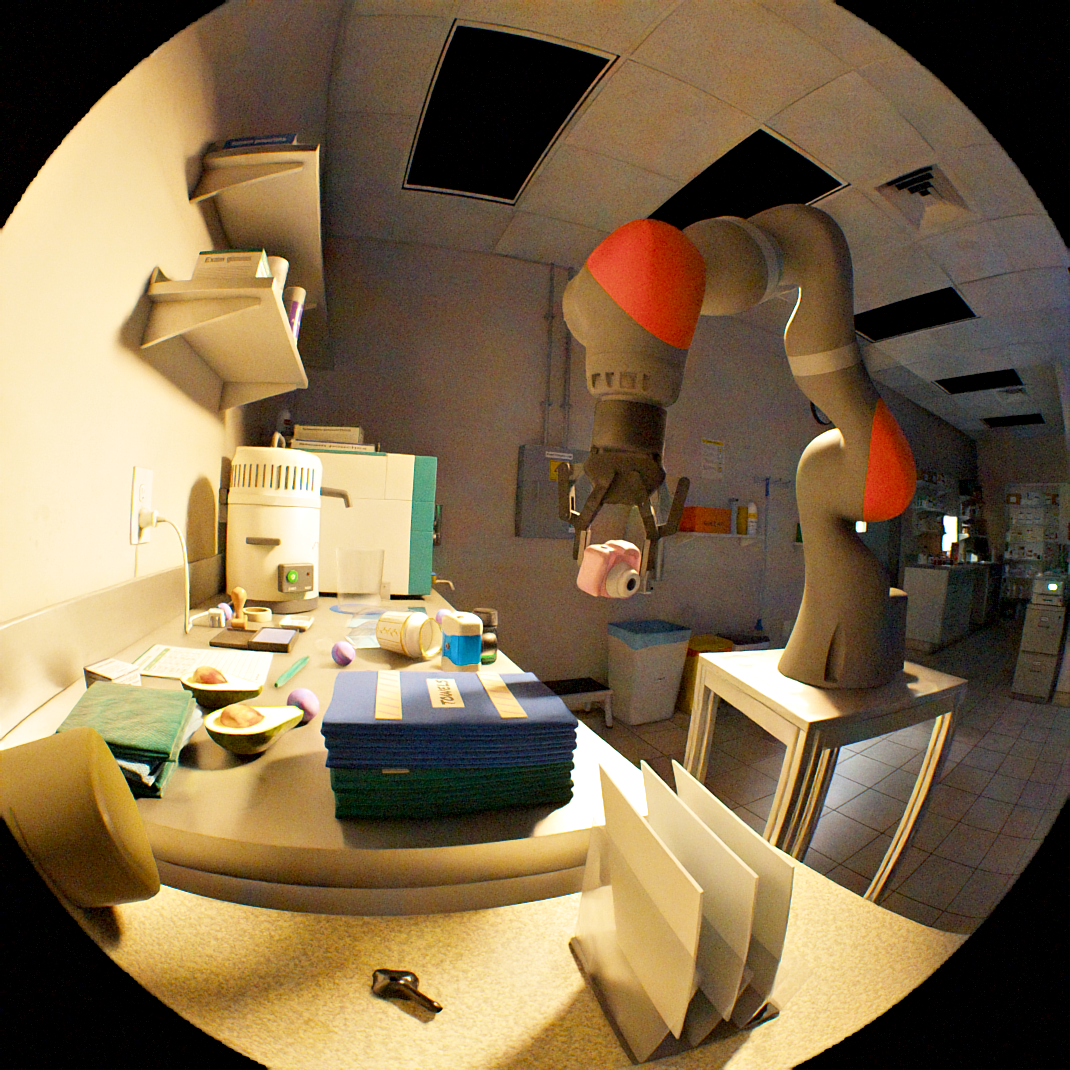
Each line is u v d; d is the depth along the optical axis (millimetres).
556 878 313
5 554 255
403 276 2572
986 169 701
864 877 1007
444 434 2677
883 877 591
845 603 702
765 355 3451
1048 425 3300
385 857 272
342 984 161
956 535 4761
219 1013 81
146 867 143
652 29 891
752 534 3204
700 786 197
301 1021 113
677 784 226
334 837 275
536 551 2857
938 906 620
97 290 379
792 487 3539
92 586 479
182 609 847
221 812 264
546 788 356
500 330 2767
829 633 710
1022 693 1910
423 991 171
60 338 322
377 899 269
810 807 953
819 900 227
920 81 461
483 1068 106
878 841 1190
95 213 289
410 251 2578
